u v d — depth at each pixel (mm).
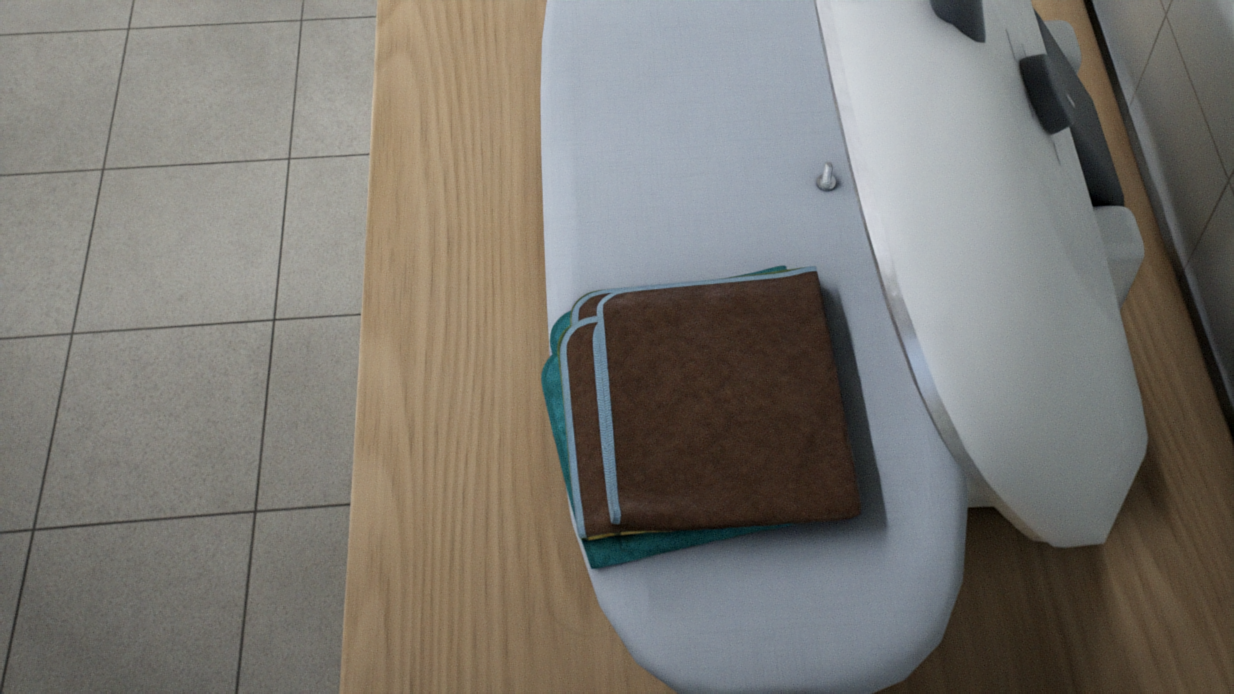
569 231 1071
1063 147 866
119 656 1818
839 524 942
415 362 1158
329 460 1960
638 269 1051
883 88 738
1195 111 1189
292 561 1882
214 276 2125
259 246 2154
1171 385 1147
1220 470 1107
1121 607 1048
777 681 889
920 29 759
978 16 763
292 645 1822
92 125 2284
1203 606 1050
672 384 974
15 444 1979
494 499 1093
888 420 983
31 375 2037
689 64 1161
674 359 985
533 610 1046
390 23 1362
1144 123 1292
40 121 2289
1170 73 1233
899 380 1000
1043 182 768
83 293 2110
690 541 932
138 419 1997
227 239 2161
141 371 2038
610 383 975
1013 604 1049
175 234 2167
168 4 2428
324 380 2027
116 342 2064
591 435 960
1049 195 769
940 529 941
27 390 2024
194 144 2261
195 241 2159
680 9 1195
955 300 688
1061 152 853
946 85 740
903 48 751
